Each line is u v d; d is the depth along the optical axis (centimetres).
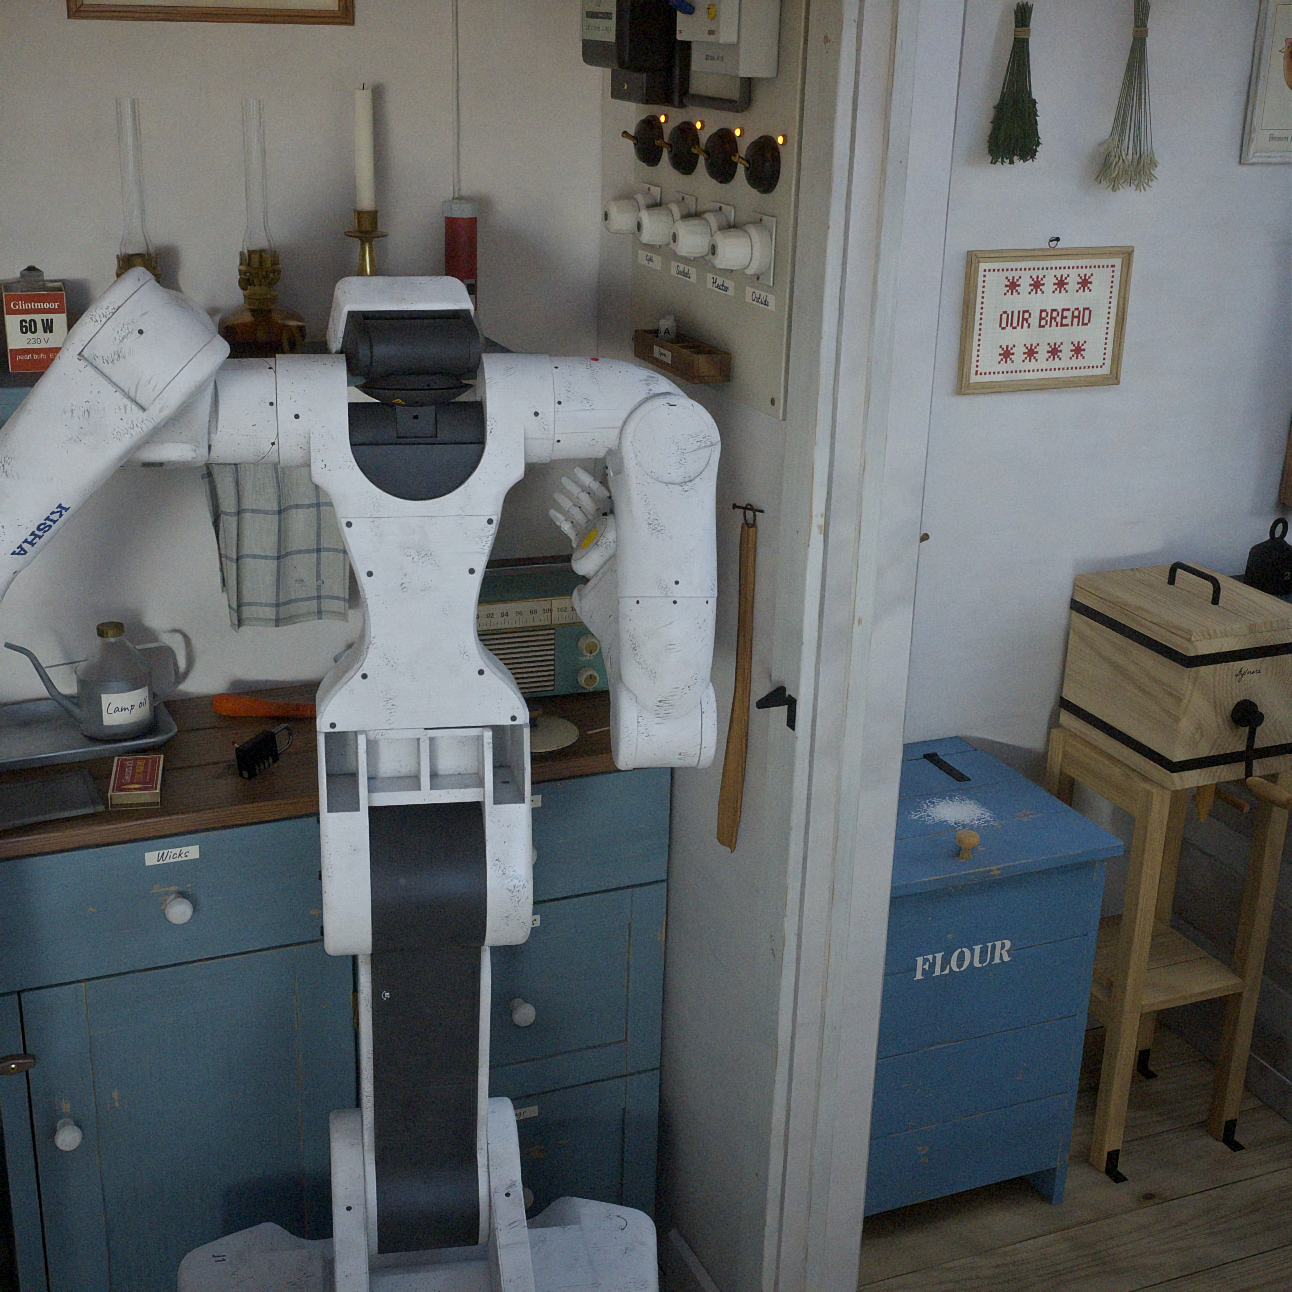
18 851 200.2
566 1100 241.8
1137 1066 315.1
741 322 201.5
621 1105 245.8
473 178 232.5
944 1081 261.7
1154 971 288.2
